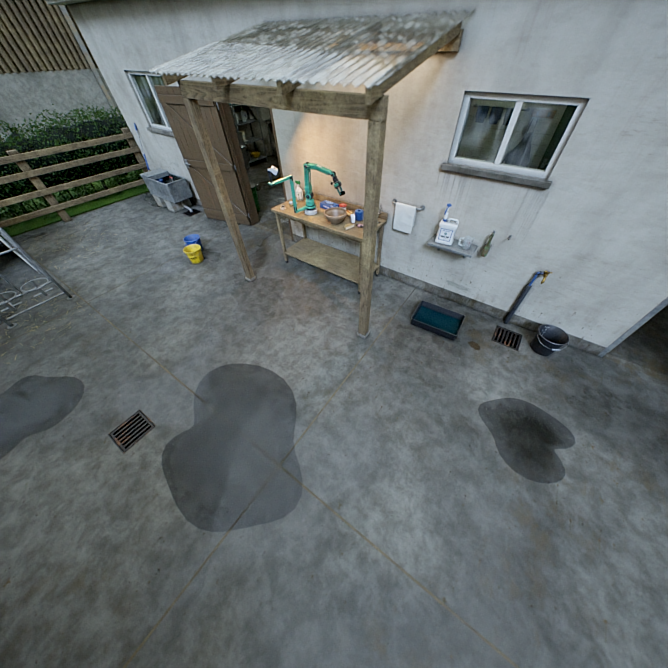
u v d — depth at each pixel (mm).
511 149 4688
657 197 1979
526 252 2709
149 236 4875
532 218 2501
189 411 2542
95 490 2097
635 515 1956
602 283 2505
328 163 3366
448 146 2526
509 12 1840
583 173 2122
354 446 2308
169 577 1750
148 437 2376
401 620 1611
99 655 1529
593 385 2695
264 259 4322
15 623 1617
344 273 3709
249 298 3663
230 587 1716
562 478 2126
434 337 3151
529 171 2333
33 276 4057
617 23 1634
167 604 1666
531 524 1925
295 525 1933
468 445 2306
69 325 3338
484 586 1709
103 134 5549
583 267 2512
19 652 1539
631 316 2537
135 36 3873
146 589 1713
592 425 2416
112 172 5537
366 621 1610
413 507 2002
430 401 2591
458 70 2164
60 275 4069
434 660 1506
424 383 2728
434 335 3172
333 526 1927
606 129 1917
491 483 2106
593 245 2368
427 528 1915
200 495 2067
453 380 2749
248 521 1952
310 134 3259
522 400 2589
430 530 1907
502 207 2584
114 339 3173
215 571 1768
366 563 1789
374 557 1809
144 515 1982
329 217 3158
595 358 2923
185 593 1699
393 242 3545
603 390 2656
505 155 4786
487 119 4623
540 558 1799
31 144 5035
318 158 3403
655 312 2413
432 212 3001
